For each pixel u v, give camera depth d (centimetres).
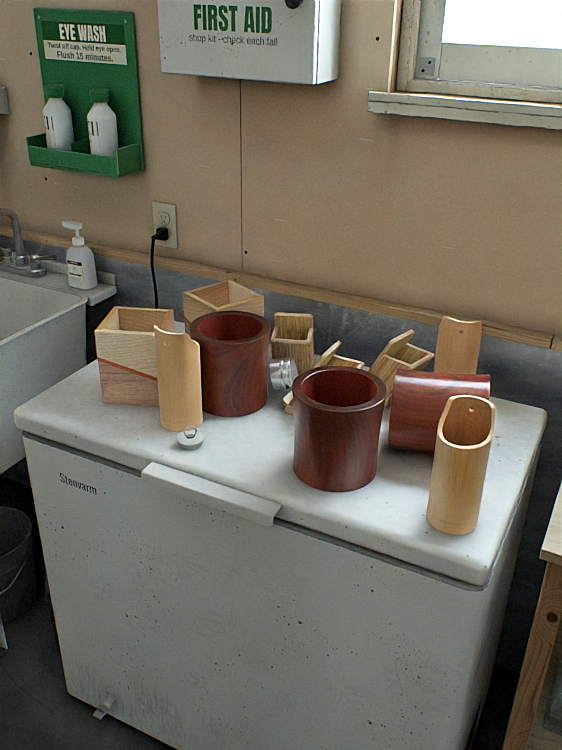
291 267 178.2
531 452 135.7
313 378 126.8
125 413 144.6
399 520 117.3
